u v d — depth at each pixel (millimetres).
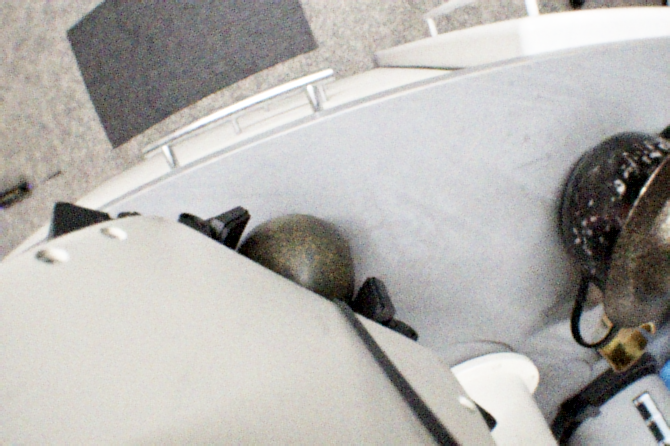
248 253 140
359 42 942
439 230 202
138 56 867
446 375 77
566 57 161
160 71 900
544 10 920
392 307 129
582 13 200
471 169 187
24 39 735
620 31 202
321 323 67
